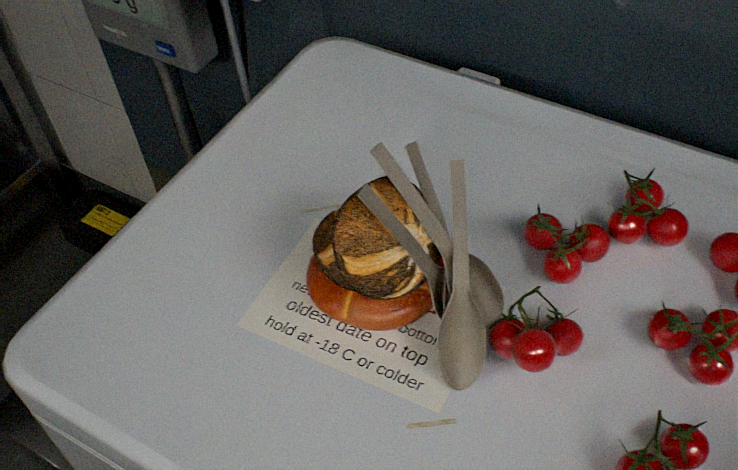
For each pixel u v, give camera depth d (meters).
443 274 0.744
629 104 1.045
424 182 0.709
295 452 0.715
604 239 0.797
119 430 0.742
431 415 0.728
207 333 0.802
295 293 0.824
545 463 0.693
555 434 0.709
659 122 1.039
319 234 0.785
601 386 0.734
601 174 0.897
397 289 0.715
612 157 0.912
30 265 2.019
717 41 0.924
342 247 0.690
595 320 0.779
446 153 0.934
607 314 0.782
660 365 0.743
